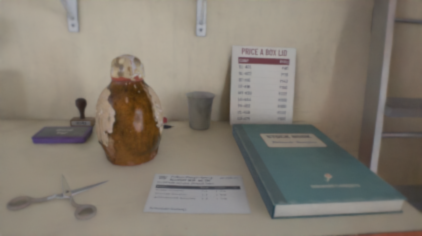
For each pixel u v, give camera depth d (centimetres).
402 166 88.5
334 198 38.6
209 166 51.3
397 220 38.2
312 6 69.9
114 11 65.6
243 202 40.8
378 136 68.2
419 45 76.1
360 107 80.2
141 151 49.1
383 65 65.3
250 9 68.6
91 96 71.3
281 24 70.5
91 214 36.0
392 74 78.0
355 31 73.0
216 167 51.0
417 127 84.4
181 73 71.8
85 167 48.8
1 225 34.0
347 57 75.1
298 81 75.8
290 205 37.5
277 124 67.9
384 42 64.7
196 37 69.4
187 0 66.5
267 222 37.0
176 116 75.3
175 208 38.9
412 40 75.4
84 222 35.3
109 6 65.1
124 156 48.8
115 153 48.5
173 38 68.9
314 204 37.9
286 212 37.8
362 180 43.6
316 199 38.2
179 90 73.2
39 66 67.6
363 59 75.7
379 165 87.3
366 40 74.1
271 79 73.1
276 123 74.9
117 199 40.4
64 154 53.1
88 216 35.7
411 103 68.2
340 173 45.5
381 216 39.0
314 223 37.1
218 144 61.0
